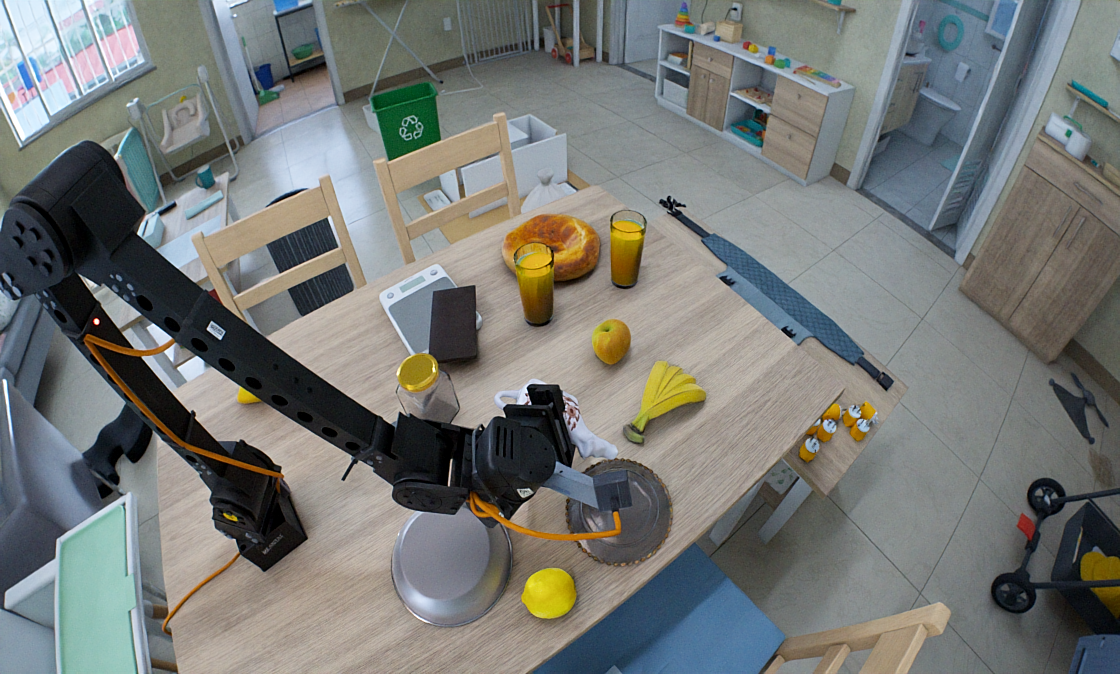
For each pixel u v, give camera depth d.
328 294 1.849
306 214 1.049
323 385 0.363
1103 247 1.338
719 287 0.955
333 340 0.841
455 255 1.010
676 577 0.840
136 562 0.512
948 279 2.206
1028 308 1.783
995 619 1.072
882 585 1.205
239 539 0.506
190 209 1.749
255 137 3.387
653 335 0.863
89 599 0.445
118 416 1.452
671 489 0.665
